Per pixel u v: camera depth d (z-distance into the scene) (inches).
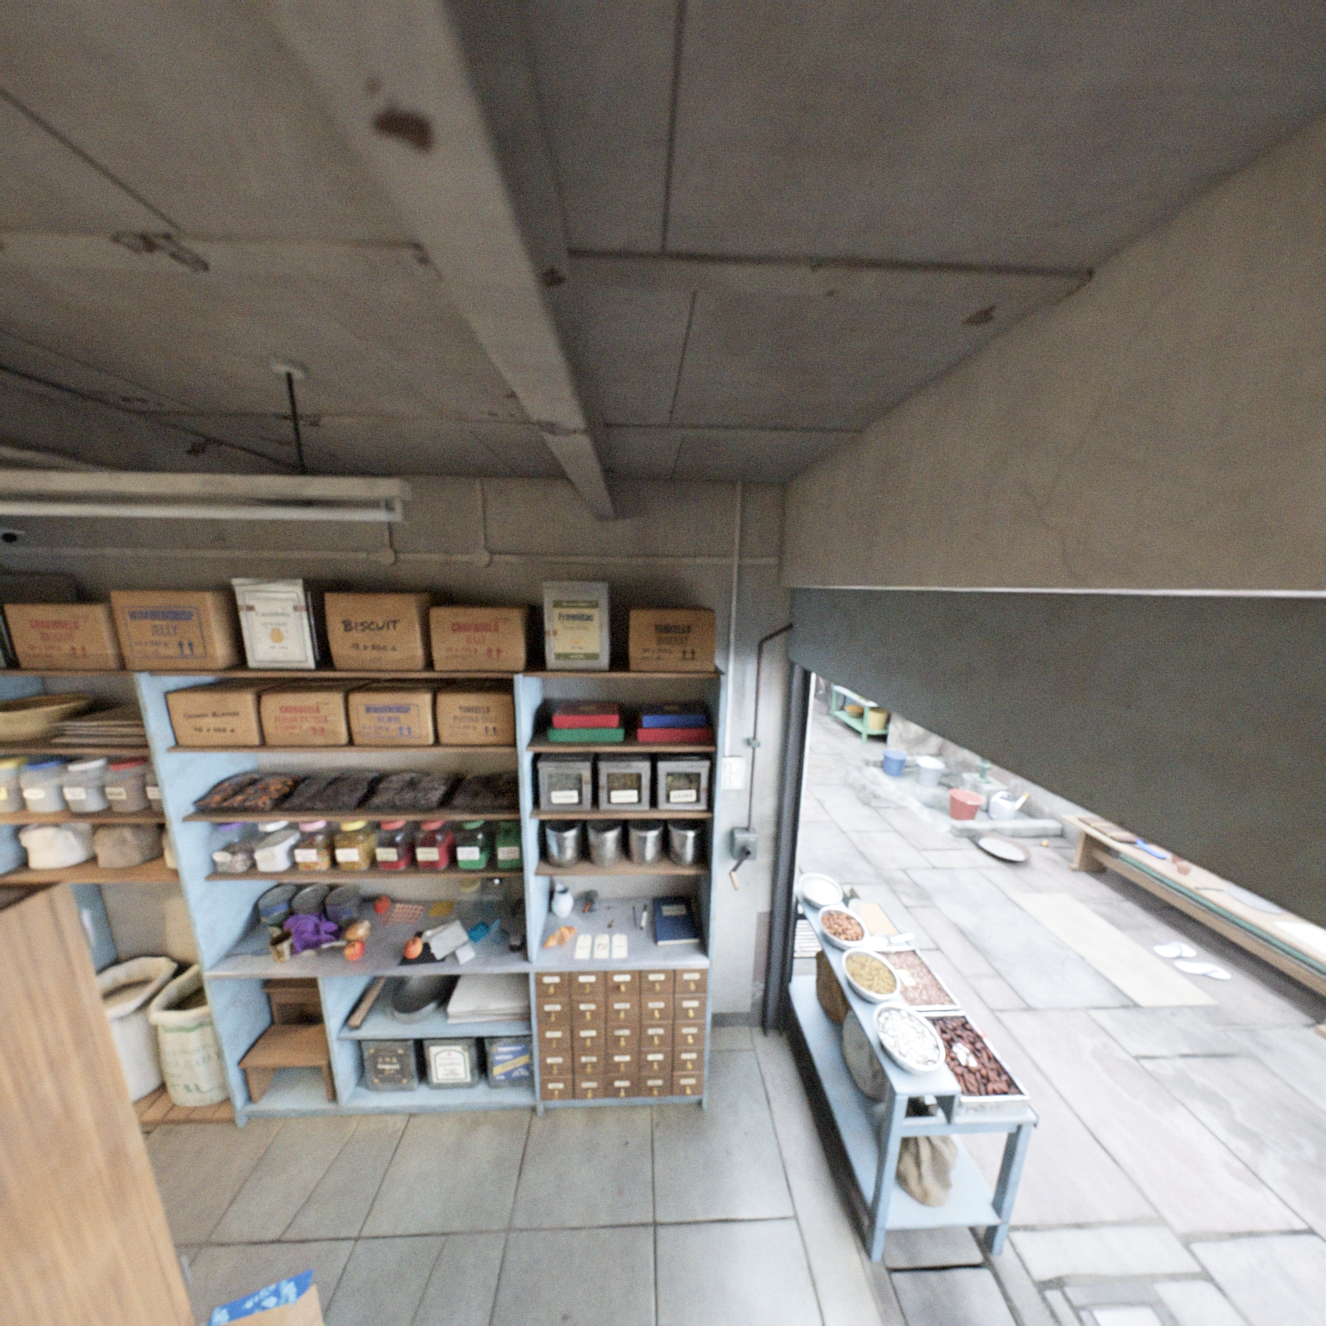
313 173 16.76
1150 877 128.13
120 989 75.20
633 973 66.03
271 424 42.82
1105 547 20.82
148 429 42.94
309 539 65.20
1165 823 20.06
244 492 32.36
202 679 62.58
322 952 66.49
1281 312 15.15
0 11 12.06
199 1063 67.86
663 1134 69.06
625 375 32.64
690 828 66.30
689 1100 73.06
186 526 64.22
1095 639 23.17
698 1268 55.56
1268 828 16.78
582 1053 68.64
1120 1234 58.94
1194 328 17.52
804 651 63.75
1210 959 103.09
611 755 64.04
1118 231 19.10
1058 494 23.17
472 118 9.04
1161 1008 90.93
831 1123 70.89
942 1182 56.61
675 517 66.54
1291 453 14.90
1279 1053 82.24
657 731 62.00
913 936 108.93
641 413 39.85
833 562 49.90
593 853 66.35
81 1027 17.78
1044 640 26.08
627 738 63.53
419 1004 72.69
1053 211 18.13
